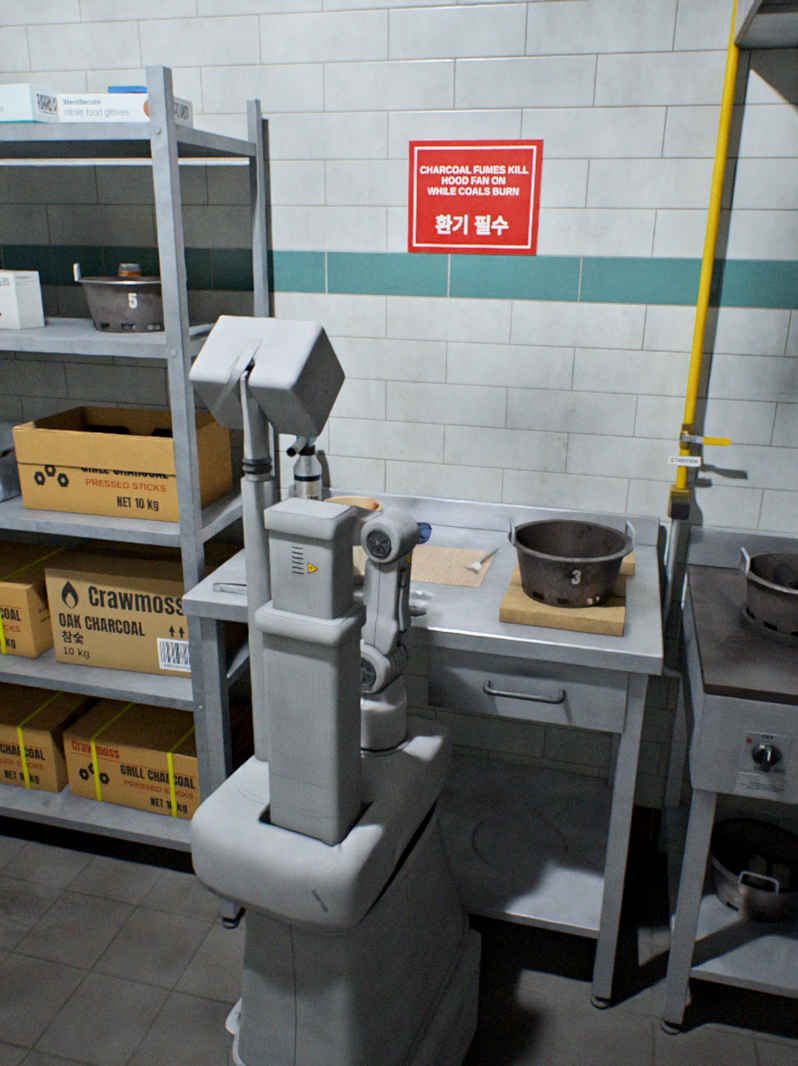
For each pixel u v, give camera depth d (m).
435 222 1.975
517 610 1.620
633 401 1.994
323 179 2.011
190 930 2.016
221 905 2.004
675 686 2.187
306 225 2.055
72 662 2.123
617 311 1.942
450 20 1.842
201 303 2.182
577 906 1.833
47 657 2.157
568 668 1.591
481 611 1.683
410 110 1.918
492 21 1.823
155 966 1.916
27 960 1.927
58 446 1.913
